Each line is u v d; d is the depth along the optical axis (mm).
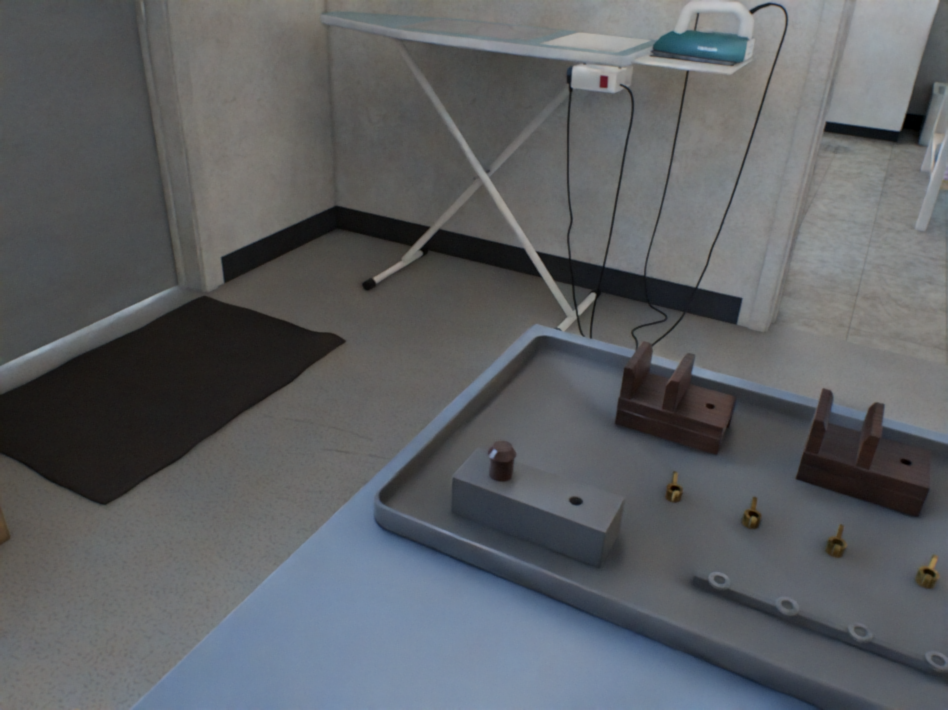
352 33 2912
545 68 2626
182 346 2391
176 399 2137
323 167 3145
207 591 1557
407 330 2553
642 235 2712
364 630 418
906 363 2494
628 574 457
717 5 2068
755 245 2546
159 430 2008
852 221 3682
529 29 2450
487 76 2734
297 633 414
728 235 2573
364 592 441
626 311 2742
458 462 543
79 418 2041
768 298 2586
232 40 2554
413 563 462
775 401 604
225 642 407
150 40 2364
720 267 2630
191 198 2573
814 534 494
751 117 2391
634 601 439
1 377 2209
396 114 2968
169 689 382
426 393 2226
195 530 1706
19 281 2227
